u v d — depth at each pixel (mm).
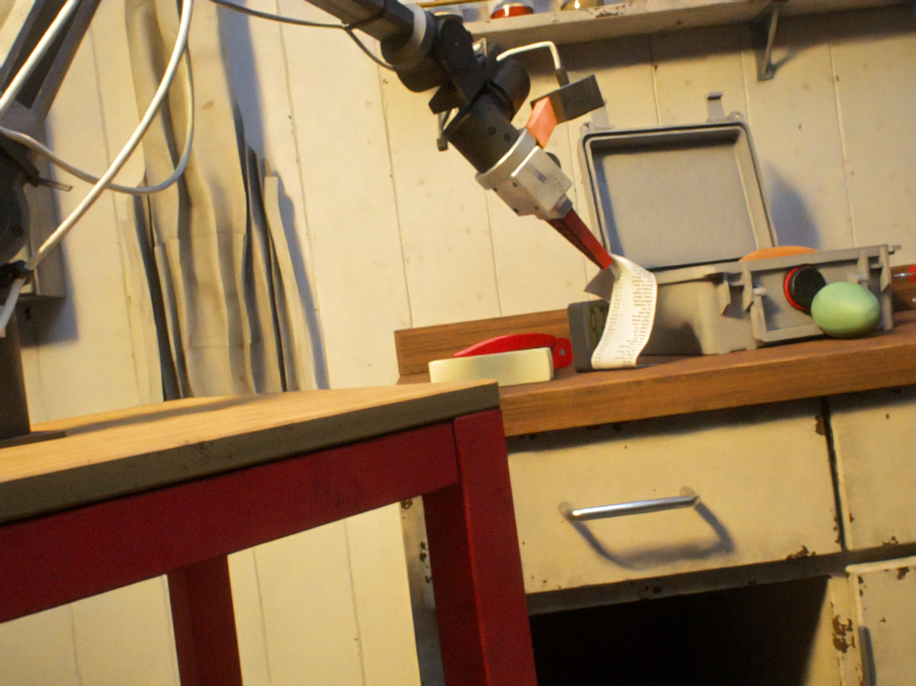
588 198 1174
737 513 815
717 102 1259
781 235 1413
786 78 1414
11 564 330
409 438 463
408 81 844
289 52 1379
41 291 1270
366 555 1381
